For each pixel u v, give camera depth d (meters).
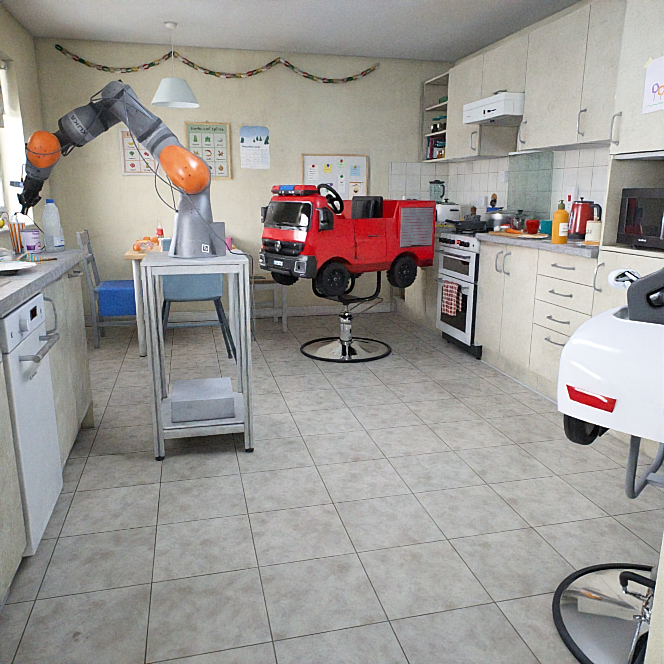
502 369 3.924
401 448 2.773
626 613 1.617
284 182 5.376
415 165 5.625
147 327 2.490
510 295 3.653
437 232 4.579
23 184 2.551
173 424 2.663
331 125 5.360
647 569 1.865
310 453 2.718
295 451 2.738
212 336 4.899
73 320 2.619
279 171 5.343
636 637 1.536
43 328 2.030
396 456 2.690
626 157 2.666
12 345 1.660
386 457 2.679
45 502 1.935
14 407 1.669
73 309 2.633
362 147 5.473
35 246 2.551
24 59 4.341
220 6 3.865
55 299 2.295
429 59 5.394
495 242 3.797
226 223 5.337
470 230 4.405
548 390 3.425
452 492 2.370
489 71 4.245
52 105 4.797
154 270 2.445
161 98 4.240
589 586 1.757
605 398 1.192
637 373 1.163
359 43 4.816
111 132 4.944
